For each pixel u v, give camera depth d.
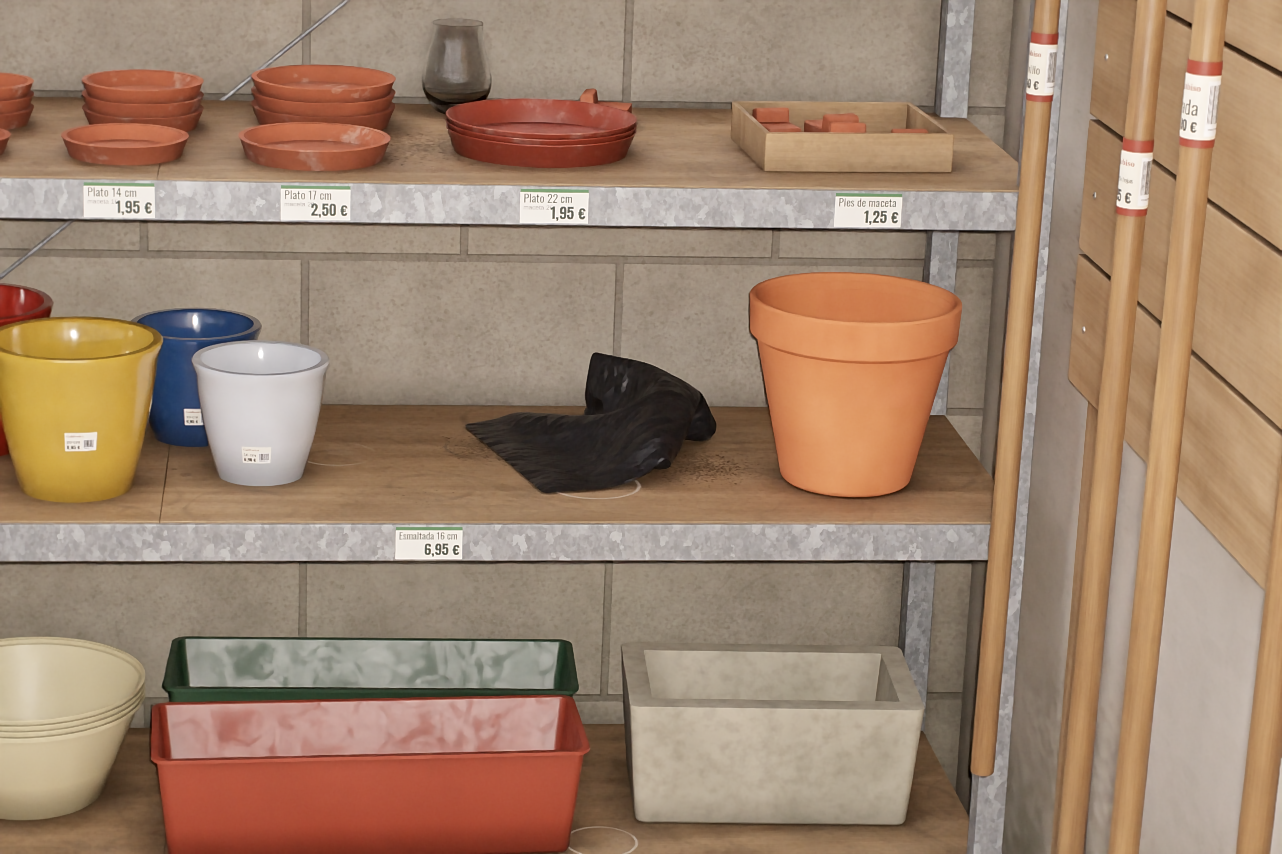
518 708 3.656
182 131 3.348
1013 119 3.752
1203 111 2.399
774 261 3.817
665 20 3.713
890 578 3.958
